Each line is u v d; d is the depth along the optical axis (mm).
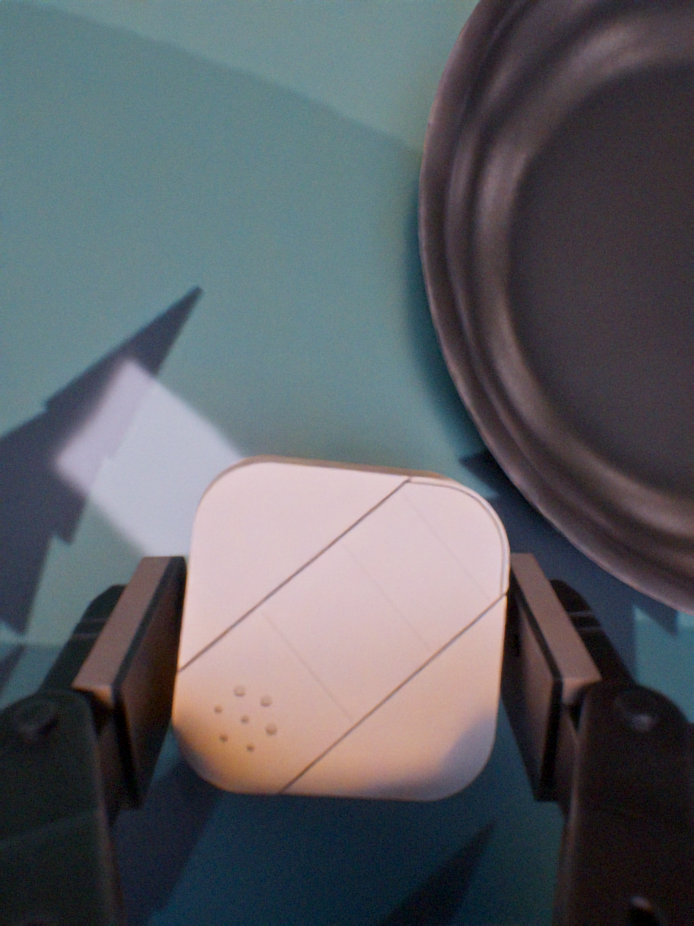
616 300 195
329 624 101
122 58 189
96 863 56
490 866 188
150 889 179
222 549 101
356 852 185
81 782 70
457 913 187
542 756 92
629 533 177
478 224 185
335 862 184
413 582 103
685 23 198
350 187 194
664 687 196
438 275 154
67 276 184
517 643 103
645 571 157
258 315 189
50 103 186
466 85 160
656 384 195
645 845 58
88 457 183
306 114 194
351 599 102
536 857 190
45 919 52
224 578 100
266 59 193
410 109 197
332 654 101
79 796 68
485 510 105
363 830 185
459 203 176
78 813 66
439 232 156
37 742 75
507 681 110
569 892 54
